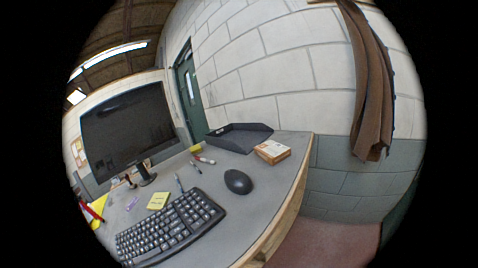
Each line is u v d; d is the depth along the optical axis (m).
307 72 0.391
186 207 0.180
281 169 0.290
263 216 0.163
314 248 0.342
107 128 0.155
